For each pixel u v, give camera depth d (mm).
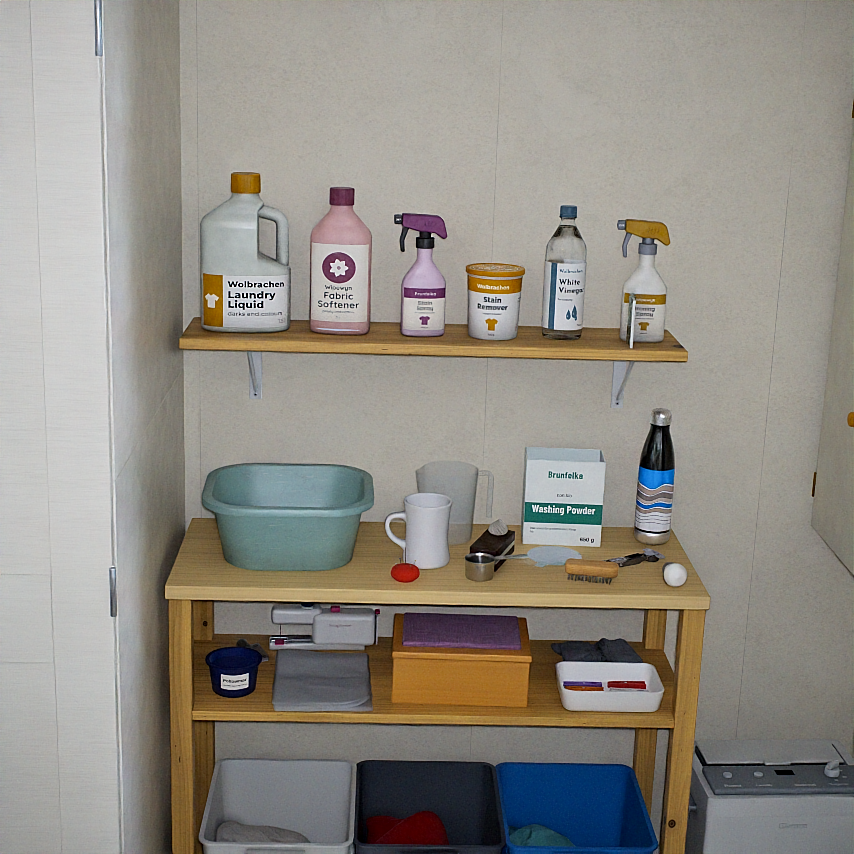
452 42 2680
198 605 2887
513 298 2663
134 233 2229
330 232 2625
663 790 3095
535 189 2755
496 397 2859
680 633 2601
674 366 2853
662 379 2859
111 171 2028
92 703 2181
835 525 2756
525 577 2622
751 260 2802
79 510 2101
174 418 2716
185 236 2760
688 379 2861
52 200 1984
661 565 2704
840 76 2716
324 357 2829
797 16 2685
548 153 2738
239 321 2655
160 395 2534
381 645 2910
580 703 2643
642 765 3006
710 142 2741
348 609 2883
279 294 2659
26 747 2201
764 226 2785
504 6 2666
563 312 2676
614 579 2627
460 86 2701
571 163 2744
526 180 2750
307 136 2718
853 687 3045
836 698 3050
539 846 2701
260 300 2649
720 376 2861
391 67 2689
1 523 2107
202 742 2965
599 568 2590
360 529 2844
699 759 2869
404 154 2731
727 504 2931
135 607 2323
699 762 2830
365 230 2634
